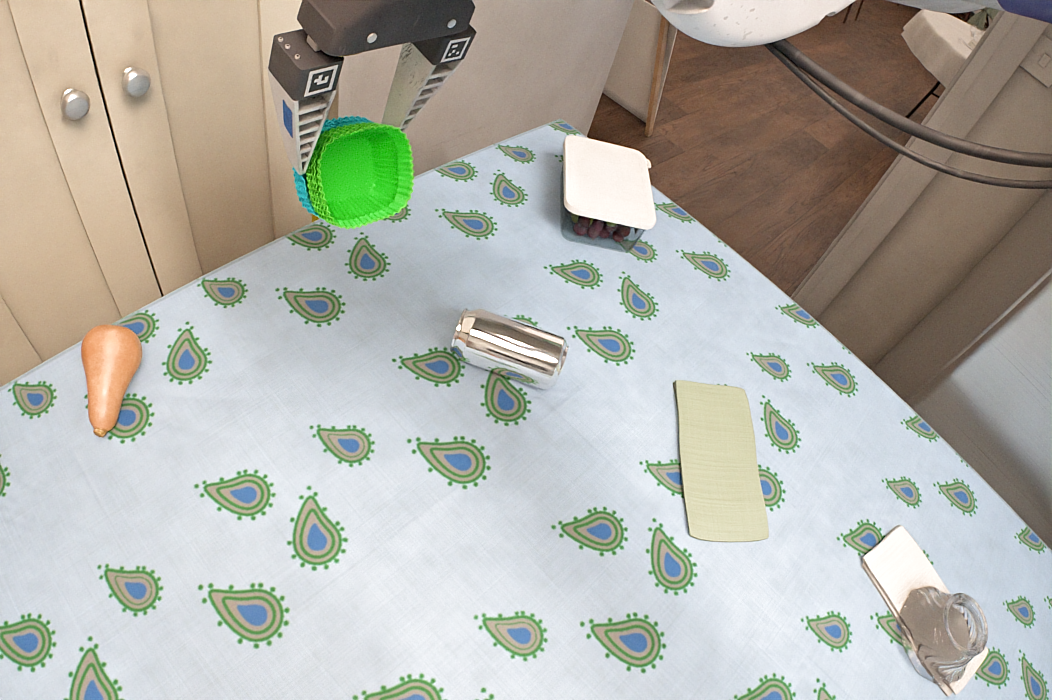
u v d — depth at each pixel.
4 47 0.475
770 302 0.913
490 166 0.962
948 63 2.623
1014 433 0.796
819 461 0.757
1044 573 0.721
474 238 0.860
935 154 1.222
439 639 0.552
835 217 2.625
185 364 0.660
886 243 1.449
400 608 0.561
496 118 1.712
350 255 0.799
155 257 0.816
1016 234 1.078
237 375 0.667
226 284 0.734
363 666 0.523
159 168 0.719
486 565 0.603
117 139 0.644
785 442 0.763
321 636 0.531
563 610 0.590
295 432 0.643
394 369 0.713
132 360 0.606
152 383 0.638
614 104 2.754
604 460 0.698
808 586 0.650
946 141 0.177
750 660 0.589
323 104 0.327
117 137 0.642
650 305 0.853
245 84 0.732
